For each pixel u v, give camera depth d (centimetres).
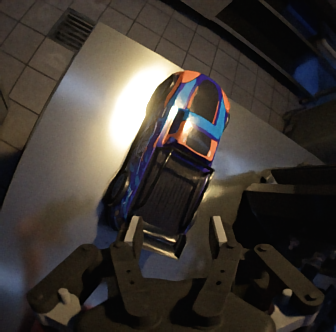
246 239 46.5
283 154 57.4
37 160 33.2
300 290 8.9
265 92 197.1
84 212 34.5
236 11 177.7
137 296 8.6
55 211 32.5
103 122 39.5
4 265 26.1
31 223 30.2
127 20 153.6
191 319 8.0
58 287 9.2
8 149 103.9
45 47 124.6
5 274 25.7
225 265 11.0
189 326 7.7
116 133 40.1
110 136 39.5
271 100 198.4
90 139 37.9
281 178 48.2
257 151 53.4
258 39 180.8
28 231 29.6
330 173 36.6
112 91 41.5
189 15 179.8
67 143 36.0
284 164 56.7
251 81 192.2
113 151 39.1
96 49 41.9
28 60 118.5
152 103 44.5
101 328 7.3
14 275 26.3
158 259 37.5
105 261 12.7
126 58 44.3
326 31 177.8
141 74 44.9
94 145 37.9
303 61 206.6
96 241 34.0
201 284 10.4
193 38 175.3
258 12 192.1
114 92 41.7
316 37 163.6
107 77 41.7
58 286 9.3
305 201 34.1
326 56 163.7
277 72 212.6
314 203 32.4
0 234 27.4
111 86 41.7
